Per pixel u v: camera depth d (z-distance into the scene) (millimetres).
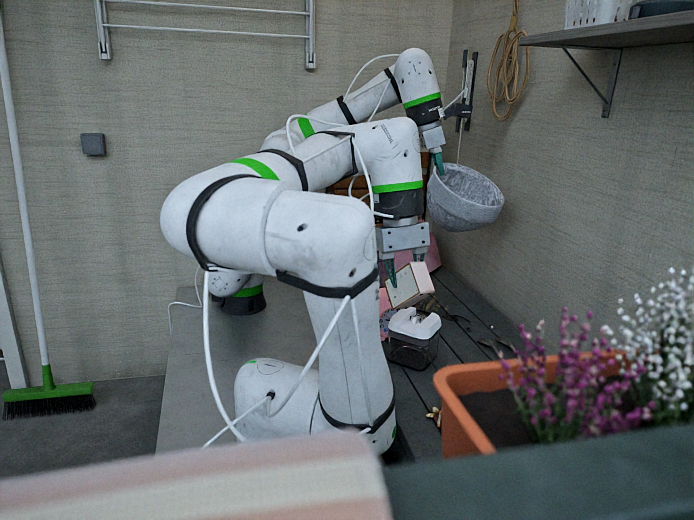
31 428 1700
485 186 1388
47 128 1634
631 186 1023
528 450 241
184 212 609
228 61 1688
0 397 1856
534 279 1374
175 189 636
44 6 1519
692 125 881
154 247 1848
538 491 216
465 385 450
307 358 1407
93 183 1724
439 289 1616
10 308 1786
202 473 182
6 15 1505
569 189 1214
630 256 1034
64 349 1904
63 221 1744
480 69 1618
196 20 1624
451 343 1275
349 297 592
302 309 1712
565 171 1225
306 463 188
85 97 1628
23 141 1631
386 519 174
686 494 218
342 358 683
